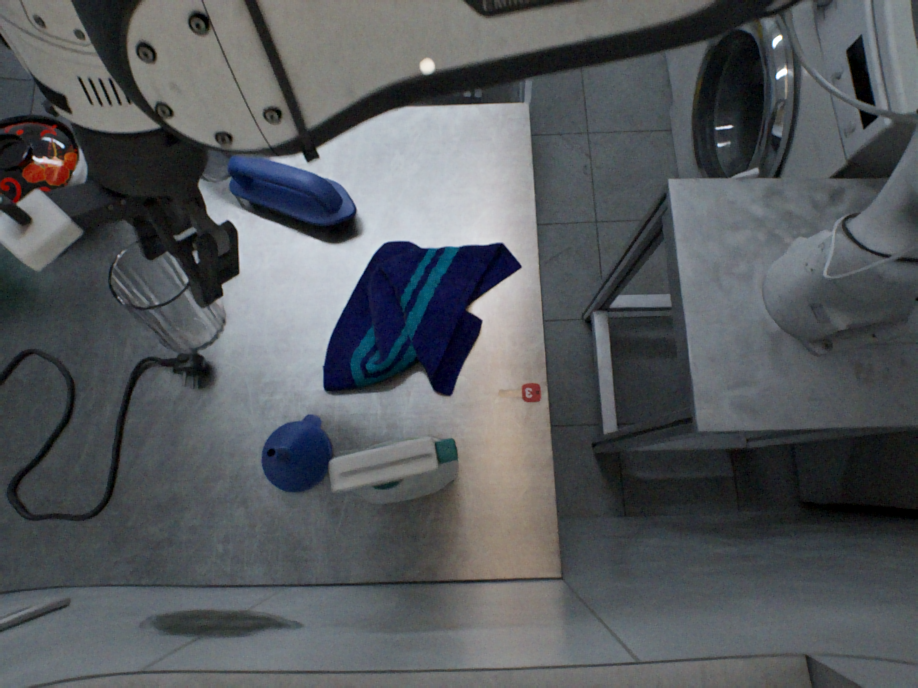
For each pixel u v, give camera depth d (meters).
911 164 0.581
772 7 0.238
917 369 0.833
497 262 0.711
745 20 0.212
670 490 1.508
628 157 1.745
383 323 0.661
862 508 1.380
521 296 0.703
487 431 0.664
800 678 0.329
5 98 1.846
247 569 0.633
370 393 0.678
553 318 1.627
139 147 0.318
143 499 0.654
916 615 0.426
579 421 1.556
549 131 1.772
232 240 0.381
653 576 0.619
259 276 0.716
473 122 0.763
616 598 0.516
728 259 0.880
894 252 0.632
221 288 0.445
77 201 0.340
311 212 0.697
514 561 0.630
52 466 0.665
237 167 0.663
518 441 0.661
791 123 1.105
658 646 0.363
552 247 1.680
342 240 0.726
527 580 0.623
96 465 0.664
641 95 1.797
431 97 0.217
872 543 0.777
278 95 0.194
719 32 0.214
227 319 0.704
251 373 0.687
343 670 0.338
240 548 0.639
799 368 0.838
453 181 0.743
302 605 0.527
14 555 0.641
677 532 1.064
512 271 0.707
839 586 0.511
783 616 0.417
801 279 0.784
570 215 1.703
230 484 0.656
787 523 1.118
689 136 1.604
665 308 1.498
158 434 0.671
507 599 0.529
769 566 0.637
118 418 0.671
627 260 1.157
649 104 1.788
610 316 1.625
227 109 0.195
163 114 0.196
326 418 0.672
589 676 0.332
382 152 0.755
